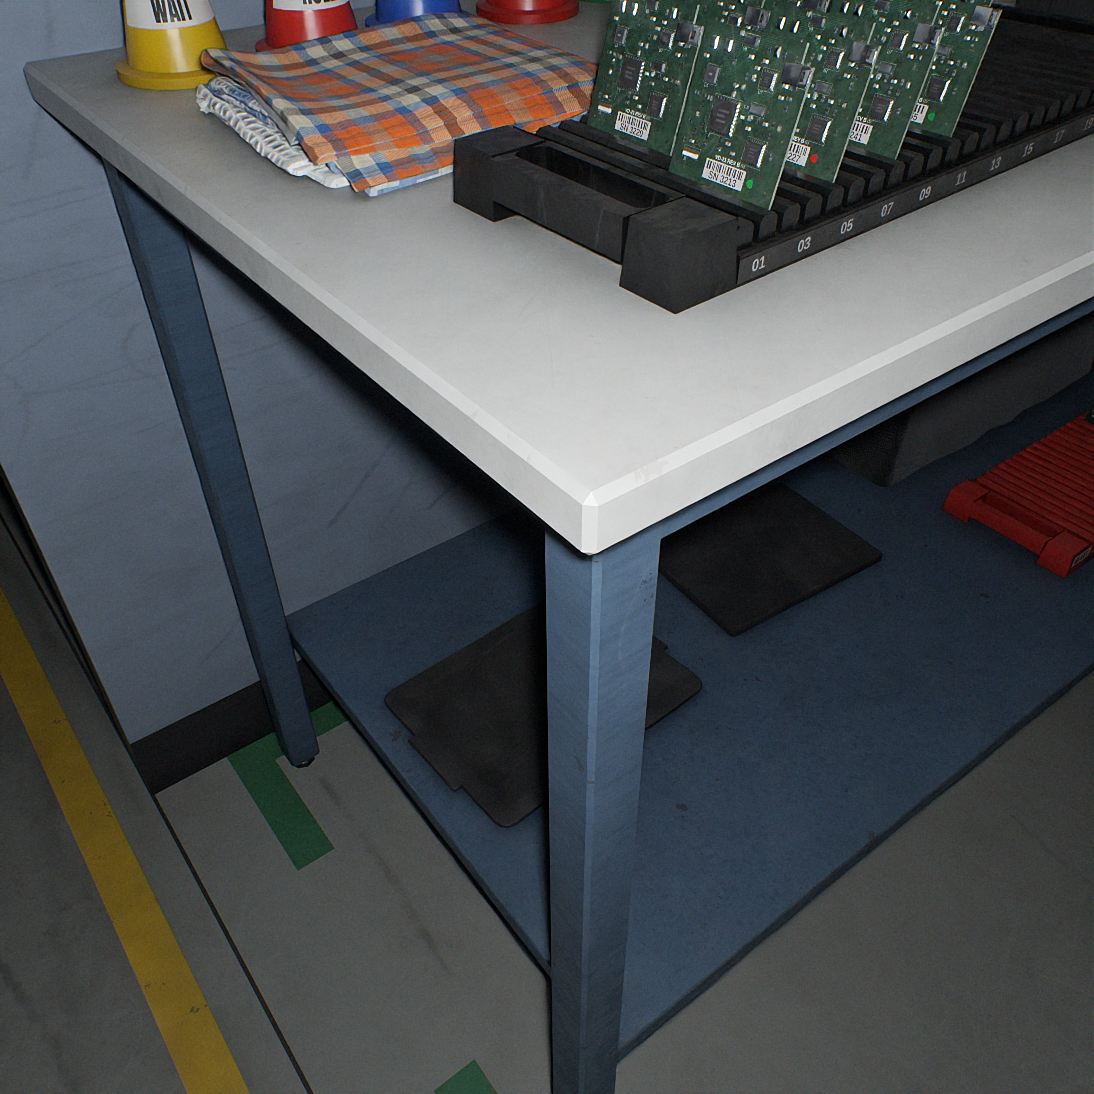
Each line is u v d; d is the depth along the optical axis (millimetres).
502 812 960
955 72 533
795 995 1074
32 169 832
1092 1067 1018
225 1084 1012
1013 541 1276
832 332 433
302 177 583
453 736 1033
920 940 1120
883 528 1299
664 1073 1015
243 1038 1048
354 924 1142
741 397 393
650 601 461
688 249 434
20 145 818
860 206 498
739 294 462
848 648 1135
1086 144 604
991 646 1135
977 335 455
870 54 466
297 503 1182
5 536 1688
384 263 493
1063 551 1209
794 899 899
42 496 984
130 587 1101
